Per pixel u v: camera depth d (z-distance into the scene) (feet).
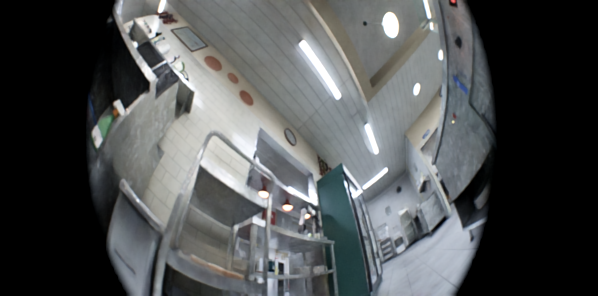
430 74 5.836
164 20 2.468
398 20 4.464
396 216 11.973
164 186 1.649
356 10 4.879
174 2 3.156
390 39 5.408
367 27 5.338
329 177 7.036
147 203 1.077
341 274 3.550
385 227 12.180
